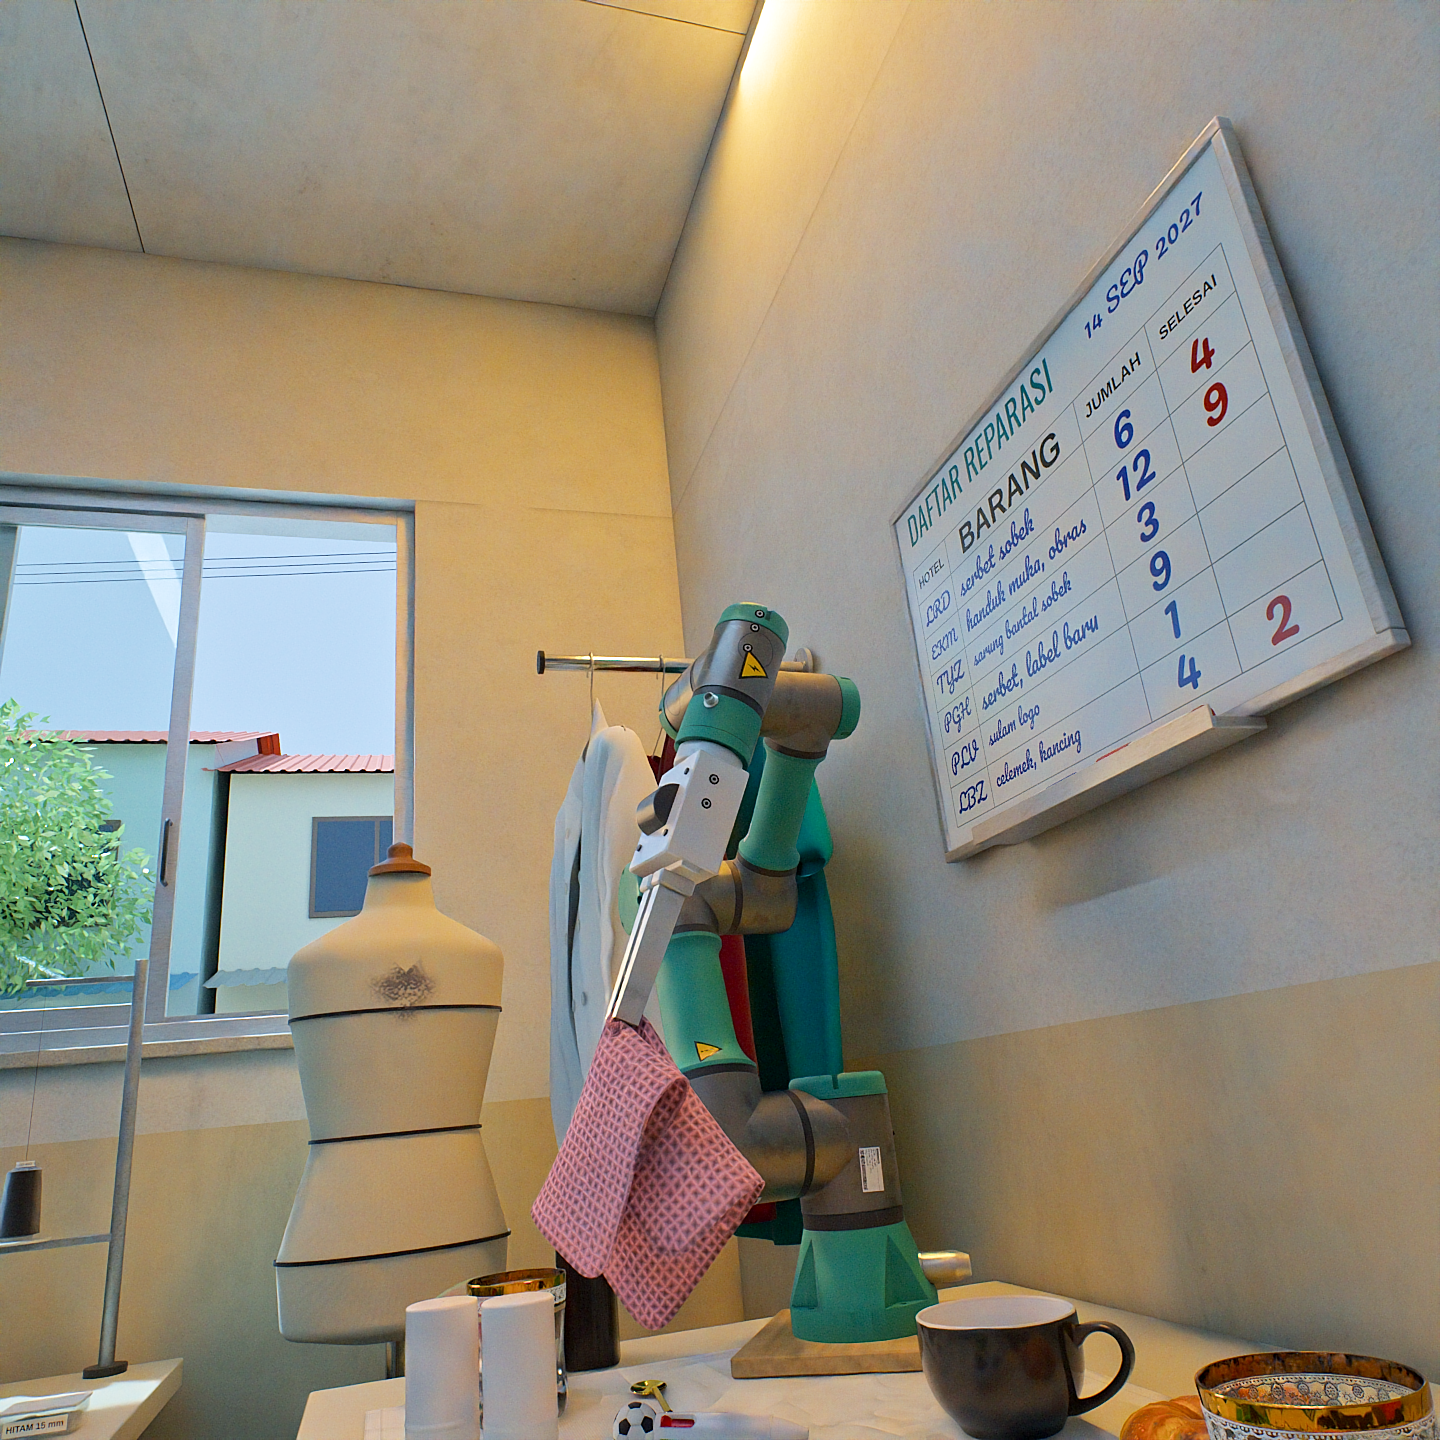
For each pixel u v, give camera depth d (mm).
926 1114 1332
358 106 2139
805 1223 934
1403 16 718
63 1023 1908
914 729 1376
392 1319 1494
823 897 1350
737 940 1306
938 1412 708
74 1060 1823
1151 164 956
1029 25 1144
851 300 1583
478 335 2613
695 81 2156
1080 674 1010
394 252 2501
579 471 2556
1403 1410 348
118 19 1932
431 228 2444
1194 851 895
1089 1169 1023
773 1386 812
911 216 1401
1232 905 854
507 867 2171
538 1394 629
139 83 2050
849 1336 860
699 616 2345
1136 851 964
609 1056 734
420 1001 1653
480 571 2389
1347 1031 750
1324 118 778
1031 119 1138
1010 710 1124
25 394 2241
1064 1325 646
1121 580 955
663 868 793
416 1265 1524
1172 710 891
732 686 859
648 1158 705
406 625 2348
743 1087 916
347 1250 1511
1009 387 1133
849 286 1590
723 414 2192
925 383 1359
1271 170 825
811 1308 899
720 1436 664
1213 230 853
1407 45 715
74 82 2036
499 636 2346
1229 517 833
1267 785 821
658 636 2457
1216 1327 864
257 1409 1743
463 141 2237
